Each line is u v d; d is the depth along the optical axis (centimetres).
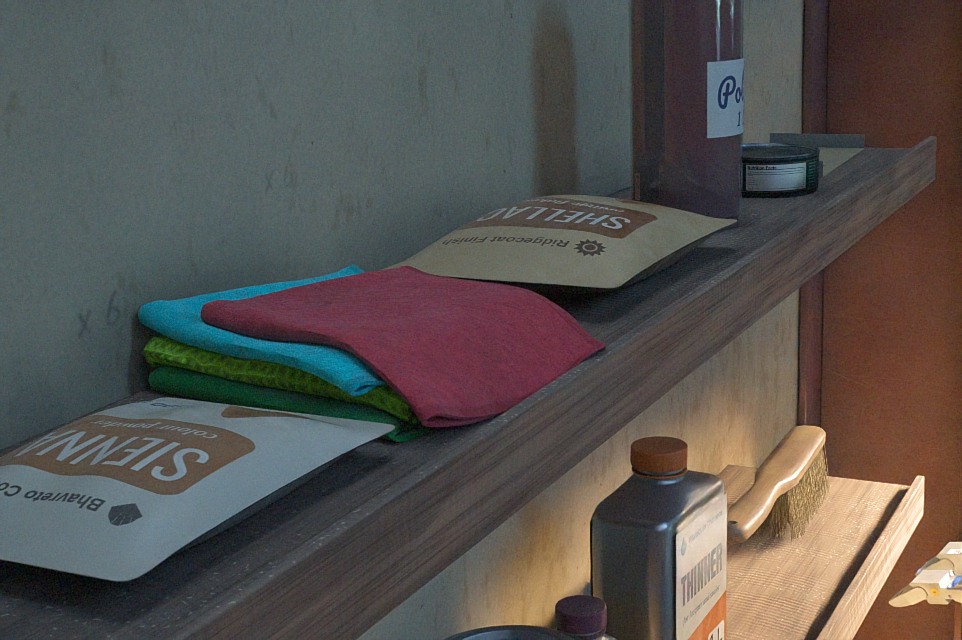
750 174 121.2
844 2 184.0
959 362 187.6
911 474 193.4
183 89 75.8
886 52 183.1
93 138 70.2
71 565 48.6
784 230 107.7
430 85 98.8
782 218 112.3
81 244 70.0
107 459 53.9
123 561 48.6
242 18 79.8
